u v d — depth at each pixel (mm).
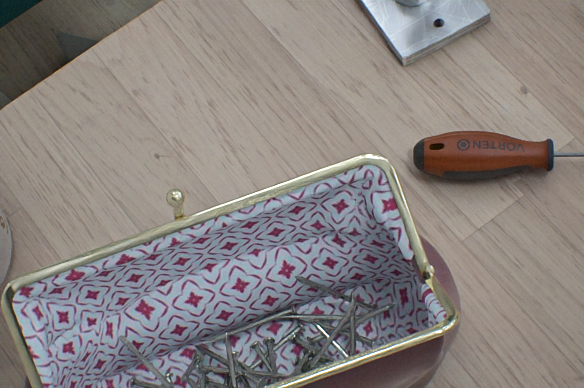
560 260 729
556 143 758
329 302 732
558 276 725
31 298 655
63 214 778
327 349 721
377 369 606
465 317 722
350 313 690
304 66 799
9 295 643
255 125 787
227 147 783
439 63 789
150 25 825
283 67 801
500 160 734
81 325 683
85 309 679
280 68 801
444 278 663
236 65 806
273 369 708
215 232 665
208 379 720
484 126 768
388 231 666
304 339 725
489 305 723
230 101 796
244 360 724
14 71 1252
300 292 714
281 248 701
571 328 712
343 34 806
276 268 702
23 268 766
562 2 796
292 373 687
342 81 792
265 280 703
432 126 772
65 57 1252
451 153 736
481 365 709
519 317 718
